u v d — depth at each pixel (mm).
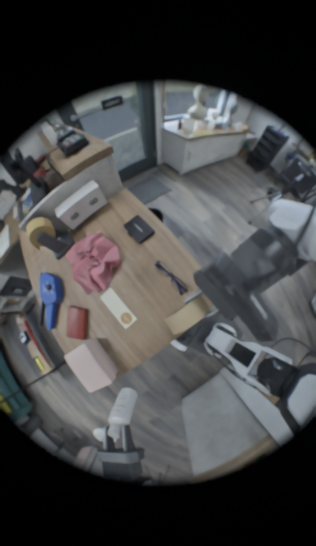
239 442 379
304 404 125
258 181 1521
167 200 1434
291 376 238
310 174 642
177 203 1427
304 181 776
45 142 294
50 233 306
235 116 1001
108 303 388
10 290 901
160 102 623
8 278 782
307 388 147
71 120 450
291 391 188
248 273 150
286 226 110
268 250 127
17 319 1074
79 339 347
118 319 382
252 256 144
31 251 419
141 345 372
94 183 320
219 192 1460
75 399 1111
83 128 580
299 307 1244
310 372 170
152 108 671
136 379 1170
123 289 395
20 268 944
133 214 429
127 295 392
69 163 244
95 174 311
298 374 205
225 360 1188
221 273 115
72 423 1038
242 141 1240
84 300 391
